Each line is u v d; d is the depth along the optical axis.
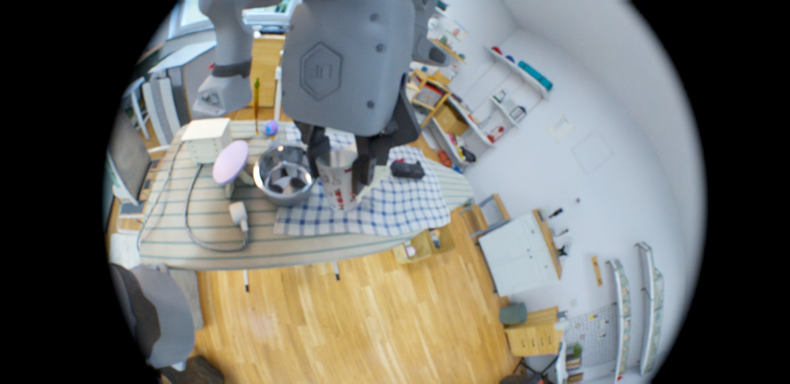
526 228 1.406
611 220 0.859
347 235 0.320
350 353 0.783
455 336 1.200
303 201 0.300
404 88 0.108
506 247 1.587
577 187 1.198
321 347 0.720
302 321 0.752
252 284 0.684
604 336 0.591
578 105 1.021
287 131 0.342
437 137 2.835
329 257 0.281
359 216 0.354
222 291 0.533
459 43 1.564
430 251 1.328
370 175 0.160
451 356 1.071
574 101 1.048
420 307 1.207
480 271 1.781
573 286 1.154
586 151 1.064
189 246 0.124
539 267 1.265
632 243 0.607
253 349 0.477
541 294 1.472
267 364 0.472
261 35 0.610
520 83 1.550
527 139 1.638
